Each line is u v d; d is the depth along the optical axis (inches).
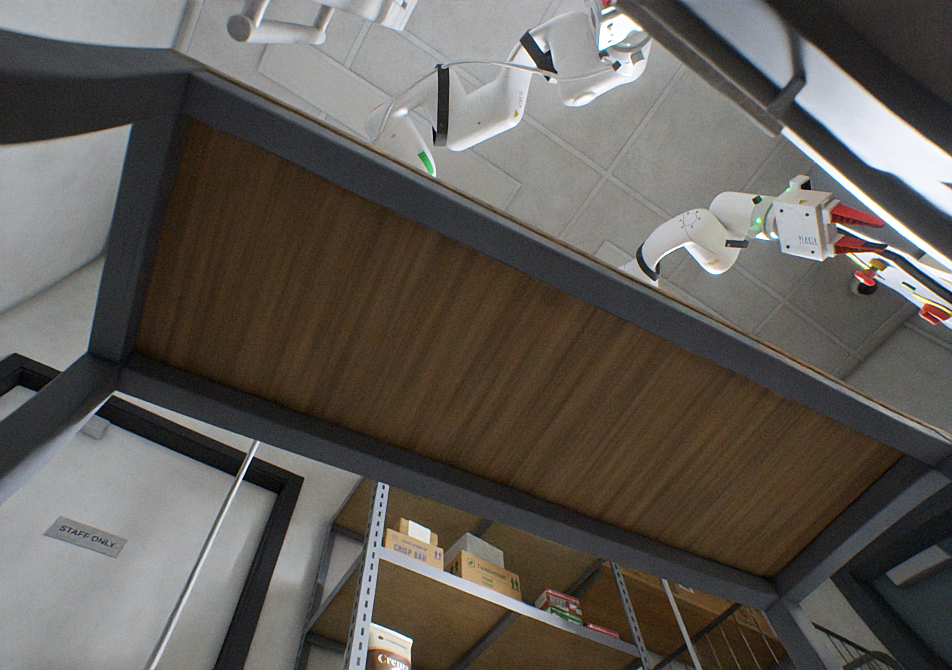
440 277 23.06
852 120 16.58
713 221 39.42
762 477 29.06
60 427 19.28
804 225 35.74
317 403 25.87
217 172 20.77
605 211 102.49
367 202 21.49
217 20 85.71
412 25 87.16
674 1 17.21
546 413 26.60
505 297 23.60
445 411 26.34
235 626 63.56
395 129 39.51
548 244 21.51
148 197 19.71
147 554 66.79
